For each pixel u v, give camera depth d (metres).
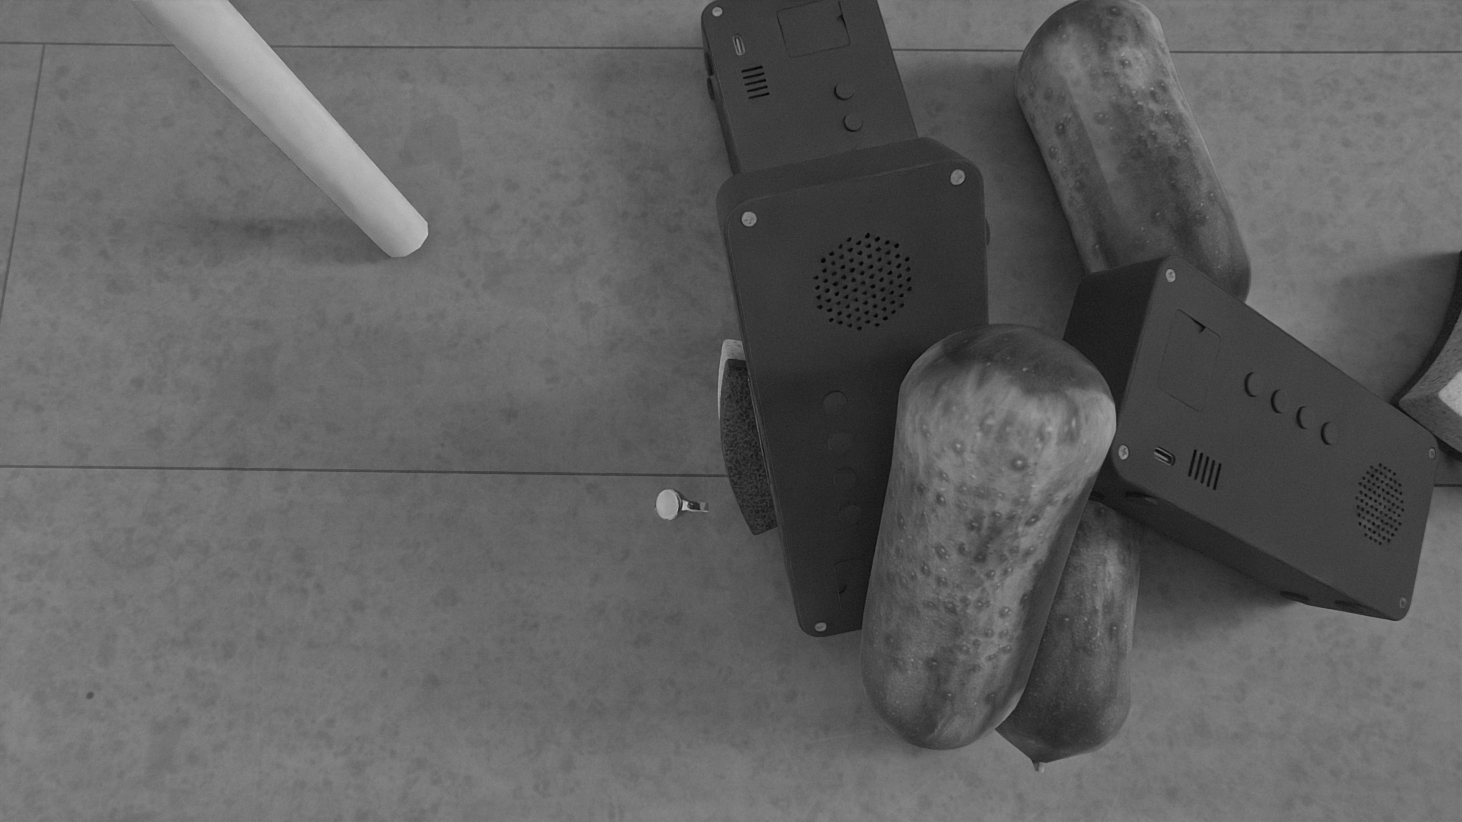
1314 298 0.346
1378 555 0.289
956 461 0.206
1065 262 0.349
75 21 0.374
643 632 0.327
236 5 0.374
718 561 0.331
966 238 0.231
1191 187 0.298
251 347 0.348
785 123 0.328
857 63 0.332
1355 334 0.343
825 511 0.270
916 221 0.227
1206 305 0.255
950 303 0.240
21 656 0.328
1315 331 0.343
